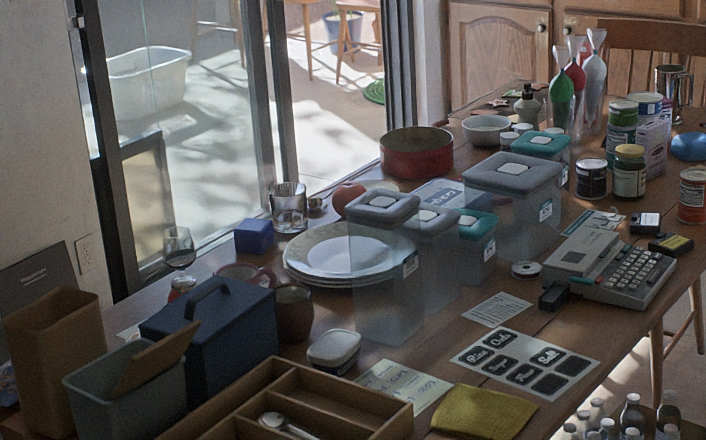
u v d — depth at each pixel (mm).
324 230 2351
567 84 2677
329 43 6183
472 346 1944
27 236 3170
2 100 3016
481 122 2913
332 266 2211
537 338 1956
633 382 3154
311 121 5454
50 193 3209
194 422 1722
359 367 1906
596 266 2100
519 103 2747
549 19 4404
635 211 2424
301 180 4744
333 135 5245
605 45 3168
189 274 2281
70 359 1745
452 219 2027
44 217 3207
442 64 4816
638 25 3119
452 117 3032
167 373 1687
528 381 1829
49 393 1723
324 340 1909
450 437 1702
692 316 3161
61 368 1729
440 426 1713
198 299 1804
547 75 4491
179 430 1697
